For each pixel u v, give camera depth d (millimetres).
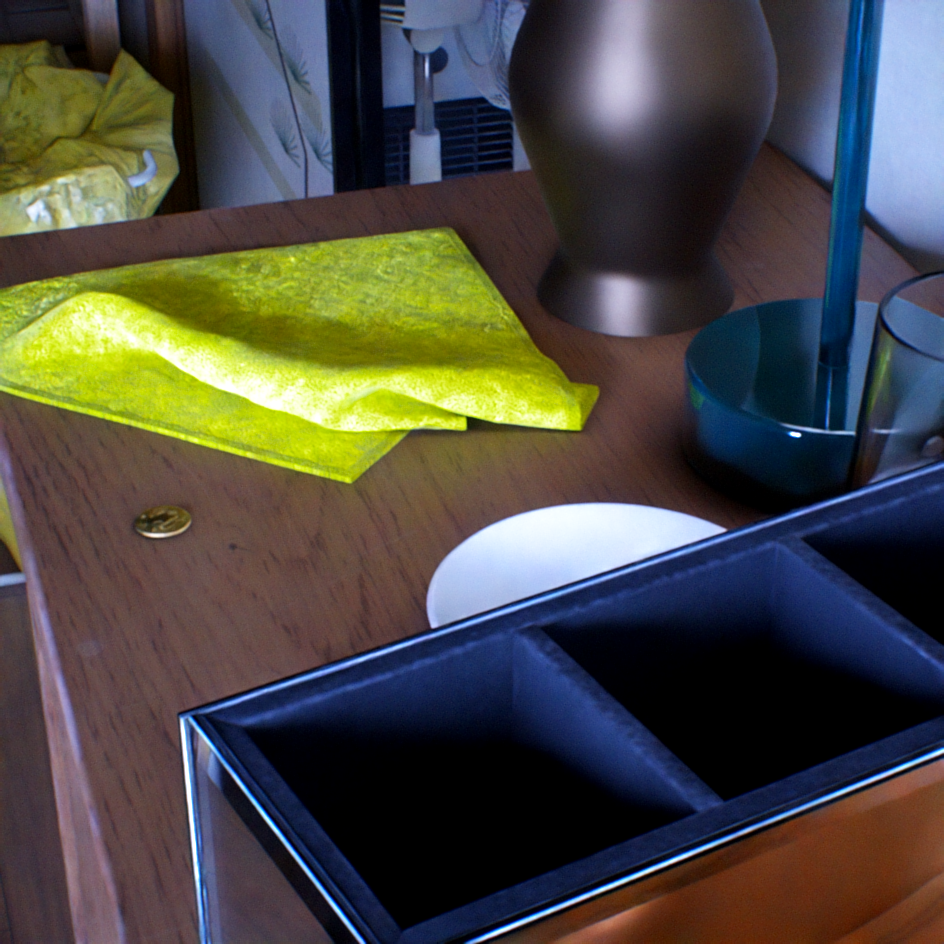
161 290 889
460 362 801
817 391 742
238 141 2743
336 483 758
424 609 689
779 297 885
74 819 1053
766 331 782
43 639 690
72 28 3409
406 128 3206
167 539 727
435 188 986
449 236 934
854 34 696
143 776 617
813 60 1000
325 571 709
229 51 2703
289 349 816
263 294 885
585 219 838
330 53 2143
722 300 872
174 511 738
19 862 2011
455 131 3234
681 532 687
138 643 674
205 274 901
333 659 666
